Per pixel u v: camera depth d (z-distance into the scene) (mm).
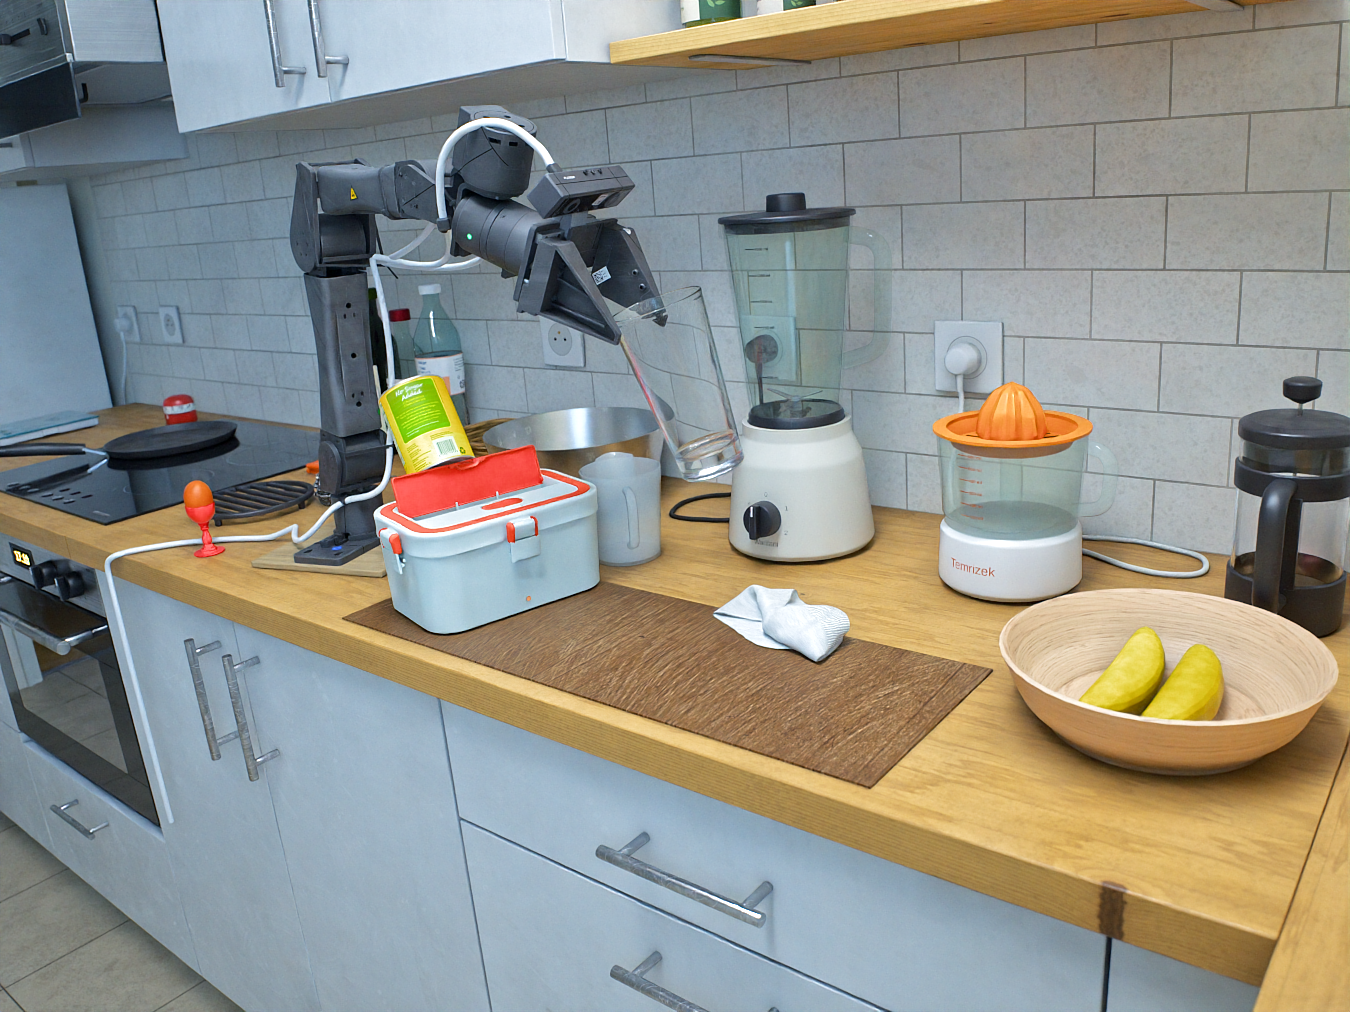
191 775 1545
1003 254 1195
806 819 778
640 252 1012
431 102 1449
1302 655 800
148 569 1383
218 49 1456
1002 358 1223
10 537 1768
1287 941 578
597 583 1191
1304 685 781
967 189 1200
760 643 1003
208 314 2307
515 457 1201
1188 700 765
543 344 1674
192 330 2370
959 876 707
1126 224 1104
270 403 2245
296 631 1176
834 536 1193
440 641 1068
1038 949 709
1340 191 975
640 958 987
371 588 1235
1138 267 1109
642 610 1107
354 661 1115
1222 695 806
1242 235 1038
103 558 1472
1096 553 1152
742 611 1067
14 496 1800
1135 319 1125
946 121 1192
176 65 1532
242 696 1360
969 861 698
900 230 1264
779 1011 888
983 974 744
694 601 1126
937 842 710
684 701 908
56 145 1981
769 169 1351
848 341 1349
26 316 2453
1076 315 1163
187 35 1494
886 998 808
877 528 1304
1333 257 994
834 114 1274
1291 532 901
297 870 1405
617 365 1603
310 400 2146
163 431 2177
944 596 1087
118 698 1648
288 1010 1573
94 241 2579
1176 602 898
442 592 1063
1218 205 1044
